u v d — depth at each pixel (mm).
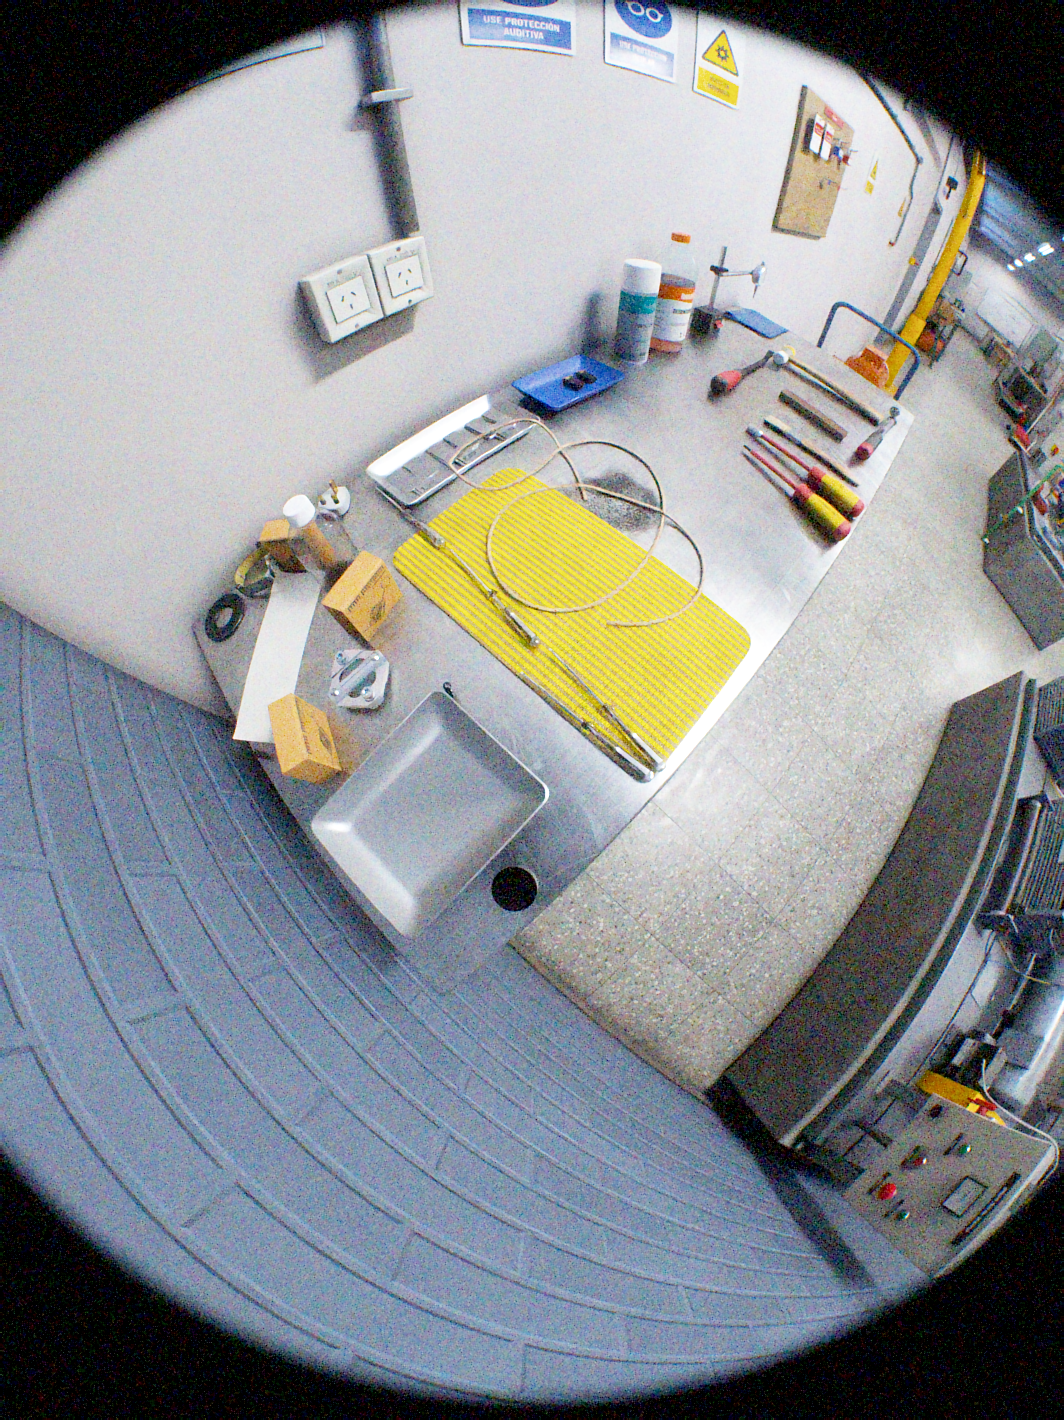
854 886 1127
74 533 243
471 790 390
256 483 414
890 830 1175
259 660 442
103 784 263
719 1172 456
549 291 466
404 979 508
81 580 282
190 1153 85
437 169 203
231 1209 66
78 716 271
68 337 101
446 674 430
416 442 524
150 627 410
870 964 843
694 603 445
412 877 366
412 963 343
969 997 545
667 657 426
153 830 300
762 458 512
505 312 459
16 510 160
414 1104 289
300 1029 275
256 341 274
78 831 200
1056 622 1171
